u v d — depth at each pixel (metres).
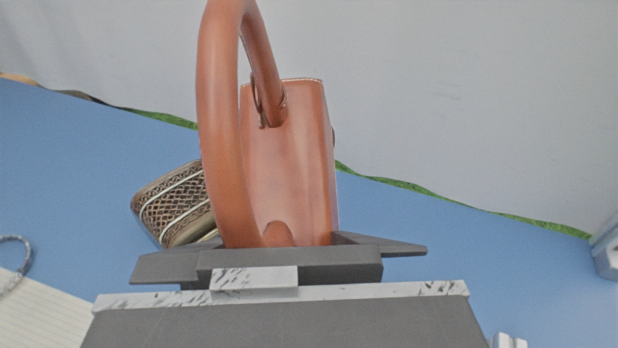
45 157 0.555
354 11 0.415
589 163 0.442
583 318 0.429
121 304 0.093
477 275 0.460
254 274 0.096
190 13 0.477
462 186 0.522
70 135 0.592
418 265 0.465
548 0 0.339
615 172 0.443
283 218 0.199
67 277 0.426
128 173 0.543
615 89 0.376
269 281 0.094
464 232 0.505
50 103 0.645
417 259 0.471
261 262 0.099
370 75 0.454
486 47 0.391
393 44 0.414
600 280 0.466
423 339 0.087
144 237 0.469
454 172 0.511
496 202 0.519
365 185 0.555
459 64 0.416
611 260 0.456
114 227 0.477
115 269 0.437
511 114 0.425
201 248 0.120
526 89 0.400
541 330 0.417
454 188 0.530
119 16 0.520
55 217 0.482
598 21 0.336
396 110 0.478
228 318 0.090
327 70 0.477
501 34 0.376
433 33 0.400
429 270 0.461
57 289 0.416
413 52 0.419
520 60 0.382
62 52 0.616
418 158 0.527
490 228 0.513
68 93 1.219
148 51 0.556
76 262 0.440
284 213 0.200
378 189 0.551
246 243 0.106
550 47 0.365
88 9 0.523
